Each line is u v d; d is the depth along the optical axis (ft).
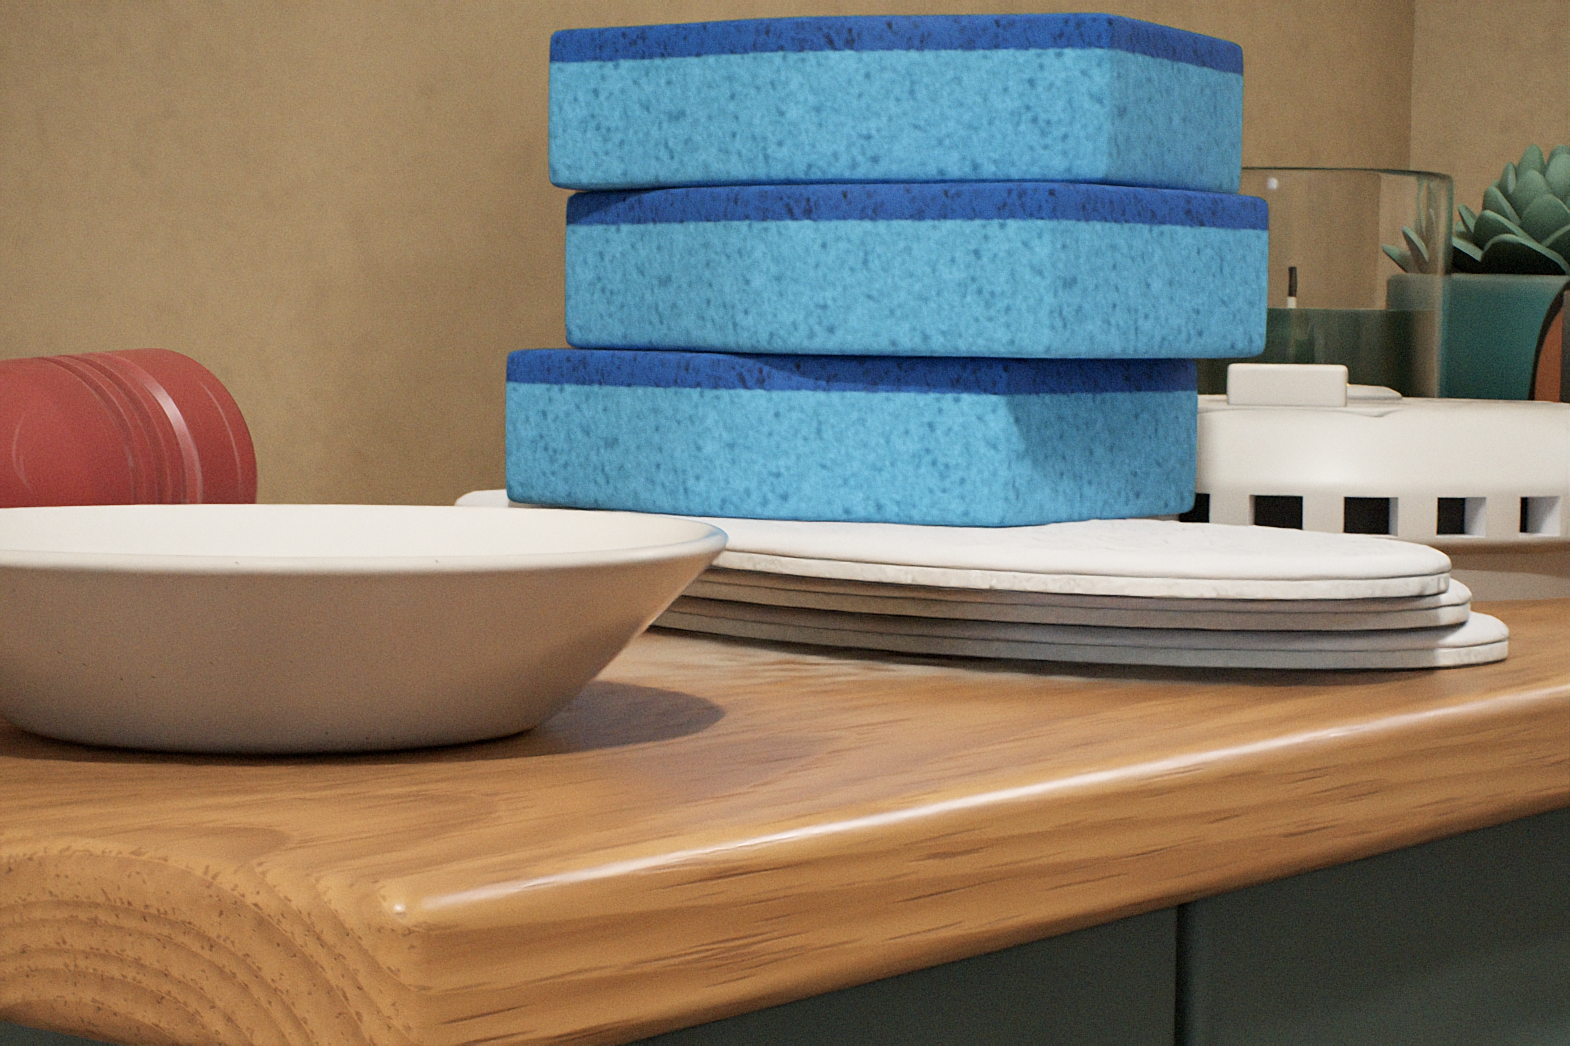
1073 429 1.784
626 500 1.848
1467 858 1.702
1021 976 1.394
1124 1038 1.462
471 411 2.419
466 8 2.389
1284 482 2.071
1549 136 3.441
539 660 1.299
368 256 2.327
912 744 1.358
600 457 1.862
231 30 2.214
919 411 1.749
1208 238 1.796
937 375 1.744
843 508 1.771
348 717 1.275
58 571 1.217
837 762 1.300
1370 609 1.640
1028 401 1.746
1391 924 1.640
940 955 1.225
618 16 2.519
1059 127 1.733
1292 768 1.421
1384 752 1.487
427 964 1.007
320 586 1.217
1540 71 3.442
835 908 1.169
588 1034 1.070
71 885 1.081
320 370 2.298
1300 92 3.341
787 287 1.759
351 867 1.039
